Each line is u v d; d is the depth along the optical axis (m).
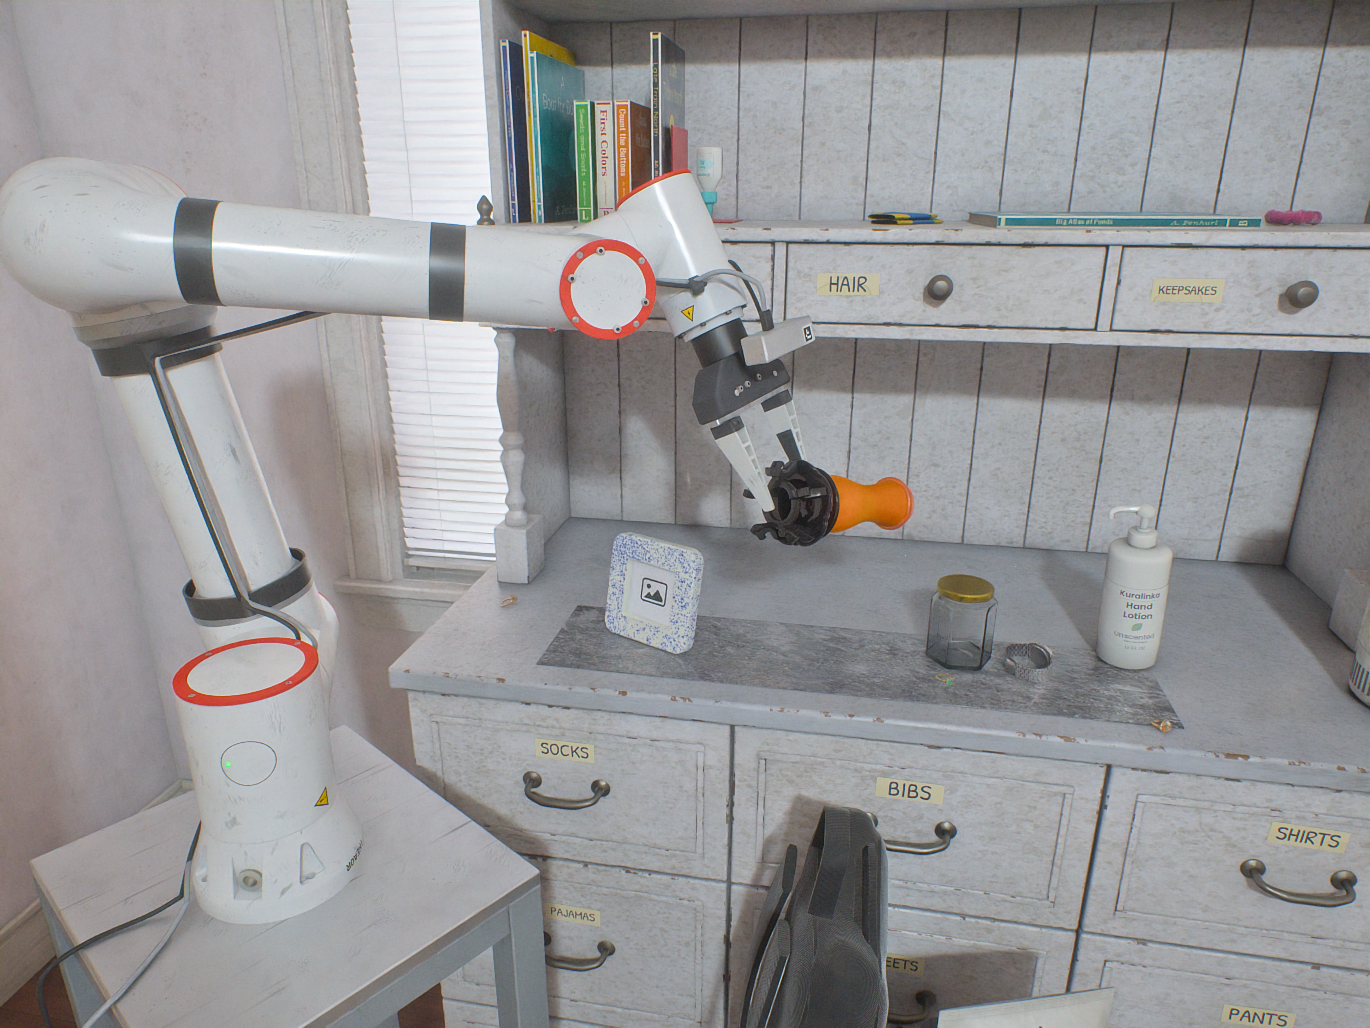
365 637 1.936
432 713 1.133
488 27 1.164
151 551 1.971
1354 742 0.955
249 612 0.860
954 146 1.303
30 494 1.735
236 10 1.558
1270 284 1.024
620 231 0.839
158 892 0.836
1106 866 1.021
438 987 1.770
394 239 0.695
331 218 0.690
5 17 1.623
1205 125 1.236
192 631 2.022
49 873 0.860
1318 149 1.220
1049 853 1.030
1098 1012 0.837
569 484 1.593
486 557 1.832
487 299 0.723
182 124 1.643
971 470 1.450
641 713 1.055
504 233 0.730
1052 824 1.017
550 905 1.198
